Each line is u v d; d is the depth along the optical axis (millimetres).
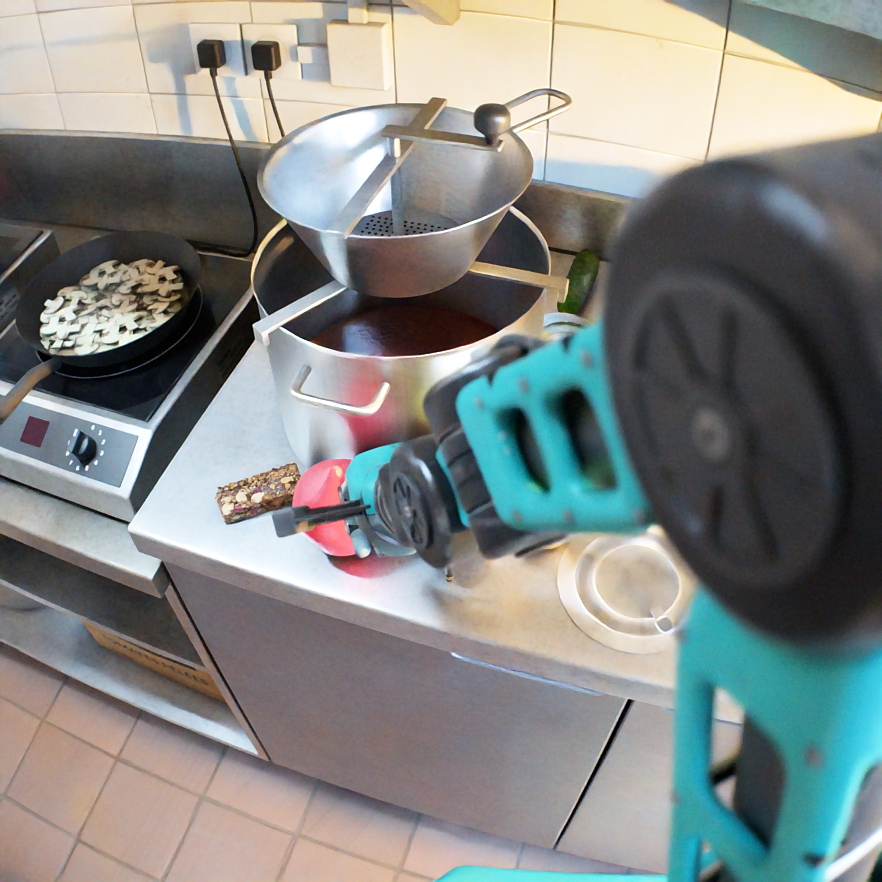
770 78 822
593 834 1118
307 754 1246
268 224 1225
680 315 144
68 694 1587
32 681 1603
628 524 228
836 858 189
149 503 813
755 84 835
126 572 877
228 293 1044
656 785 898
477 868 560
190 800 1439
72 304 1021
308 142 731
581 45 878
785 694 161
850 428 112
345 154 757
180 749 1514
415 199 785
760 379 128
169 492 823
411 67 972
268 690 1067
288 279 843
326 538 709
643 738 807
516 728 885
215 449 862
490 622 716
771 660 163
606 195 1007
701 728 210
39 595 1235
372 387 685
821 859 164
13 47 1116
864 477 112
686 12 802
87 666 1477
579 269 1004
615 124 940
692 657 199
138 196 1266
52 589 1243
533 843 1250
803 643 139
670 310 147
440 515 403
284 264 826
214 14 990
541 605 727
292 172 717
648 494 181
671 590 730
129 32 1045
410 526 438
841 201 109
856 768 149
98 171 1251
